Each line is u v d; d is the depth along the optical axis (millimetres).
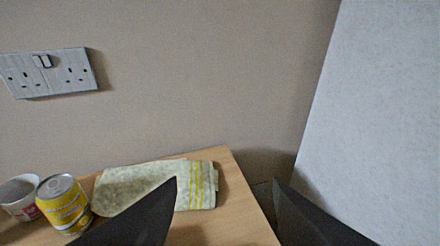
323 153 620
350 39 475
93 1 392
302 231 85
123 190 471
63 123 495
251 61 558
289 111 698
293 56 589
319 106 601
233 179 546
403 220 437
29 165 524
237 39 515
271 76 602
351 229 76
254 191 867
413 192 409
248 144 722
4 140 475
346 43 486
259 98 631
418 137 385
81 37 416
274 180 118
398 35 385
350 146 527
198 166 538
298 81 642
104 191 463
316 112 617
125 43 445
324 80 567
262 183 858
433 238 391
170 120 578
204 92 564
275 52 565
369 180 494
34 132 486
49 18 386
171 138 611
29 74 415
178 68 508
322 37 585
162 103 544
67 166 557
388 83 416
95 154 564
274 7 500
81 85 454
